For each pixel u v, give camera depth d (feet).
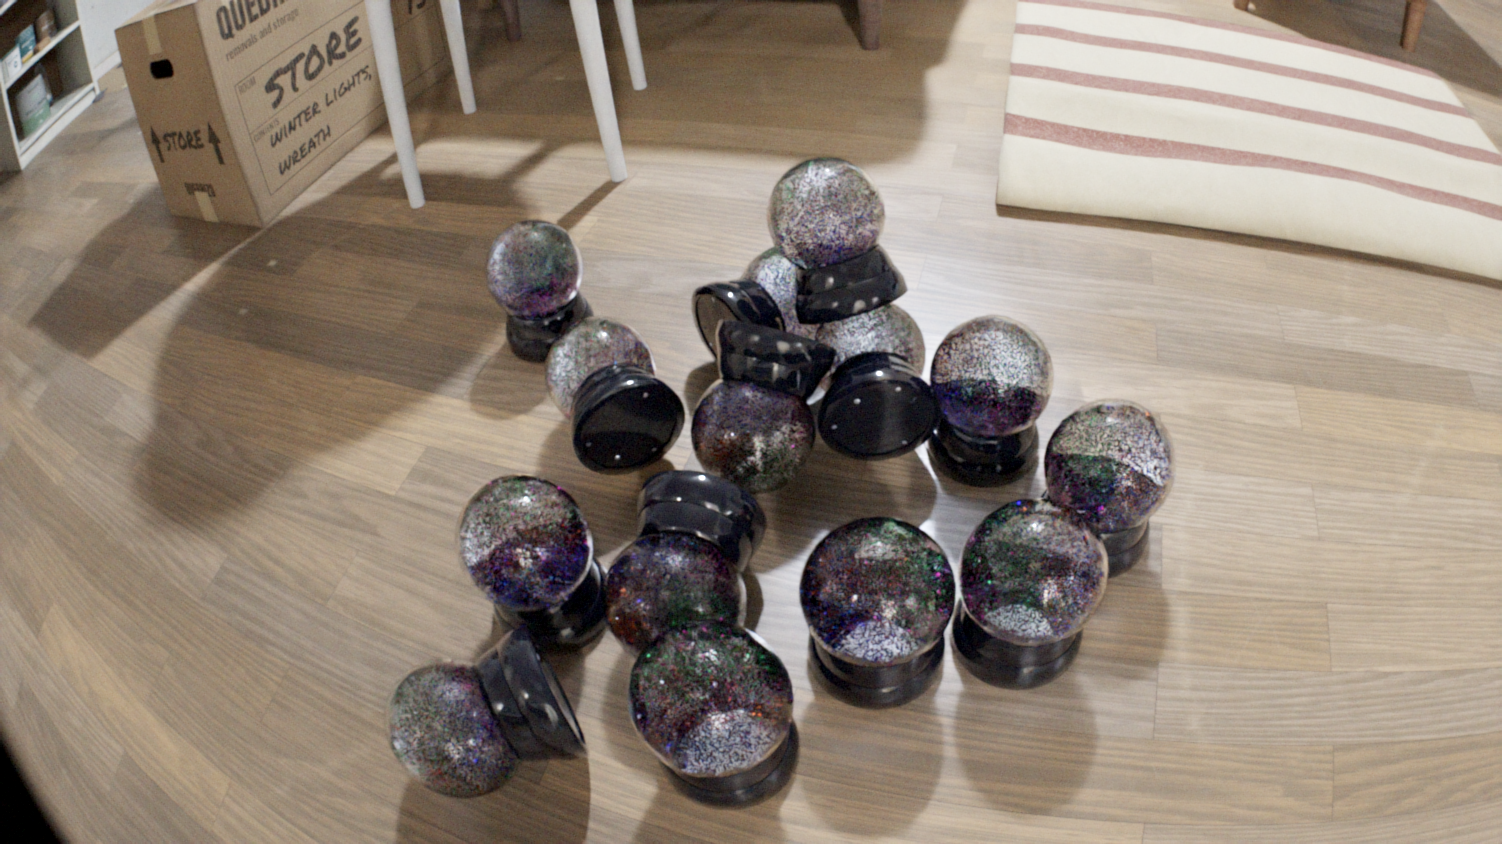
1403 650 1.711
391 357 2.716
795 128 3.855
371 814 1.479
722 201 3.387
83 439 2.346
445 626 1.915
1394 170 3.264
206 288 3.110
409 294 2.993
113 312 3.015
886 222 3.236
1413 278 2.916
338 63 3.753
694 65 4.495
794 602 1.997
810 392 2.181
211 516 2.129
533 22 5.319
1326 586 1.907
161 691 1.601
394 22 4.108
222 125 3.087
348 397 2.562
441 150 3.907
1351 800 1.426
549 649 1.844
